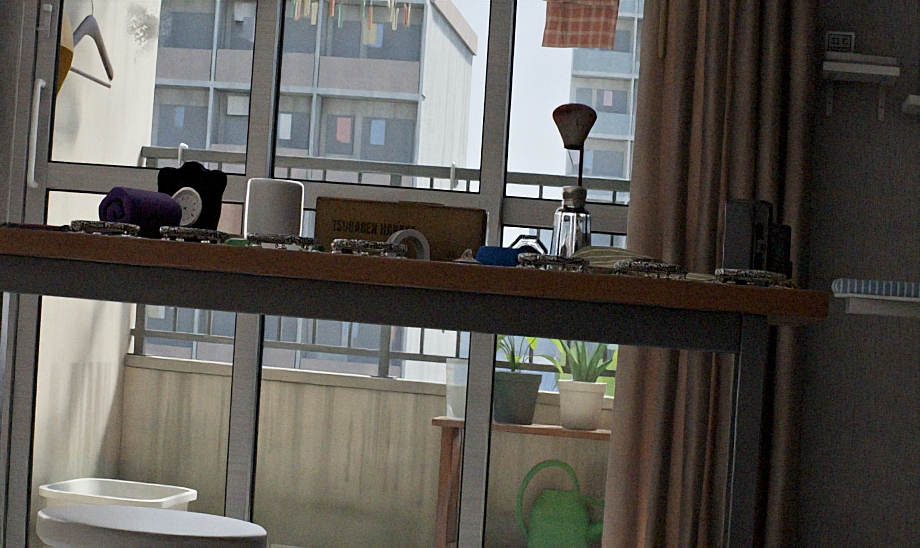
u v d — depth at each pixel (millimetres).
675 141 3936
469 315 1895
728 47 4106
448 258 2256
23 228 2085
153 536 2230
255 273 1905
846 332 4085
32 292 1953
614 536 3953
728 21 3964
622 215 4264
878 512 4062
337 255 1877
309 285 1916
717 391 4060
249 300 1924
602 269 1990
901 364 4068
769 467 4066
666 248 3940
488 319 1892
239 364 4275
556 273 1849
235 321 4288
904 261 4075
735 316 1862
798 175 3911
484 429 4242
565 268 1872
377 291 1907
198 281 1931
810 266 4101
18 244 1919
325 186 4309
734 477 1852
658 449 3915
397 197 4287
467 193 4269
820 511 4078
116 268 1943
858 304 3781
